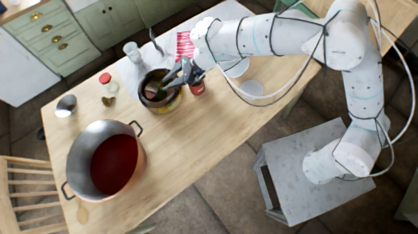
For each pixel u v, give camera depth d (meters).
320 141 0.919
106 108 0.942
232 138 0.870
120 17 2.017
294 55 1.153
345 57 0.371
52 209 1.188
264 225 1.199
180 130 0.889
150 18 2.248
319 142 0.916
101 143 0.811
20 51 1.427
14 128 1.553
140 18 2.197
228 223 1.210
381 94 0.471
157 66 1.106
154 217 1.217
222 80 1.055
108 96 0.984
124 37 2.265
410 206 1.039
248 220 1.221
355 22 0.367
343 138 0.572
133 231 0.877
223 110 0.954
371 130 0.535
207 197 1.317
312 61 1.127
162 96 0.934
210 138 0.869
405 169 1.368
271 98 0.991
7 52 1.355
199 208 1.269
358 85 0.461
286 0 1.355
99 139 0.797
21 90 1.601
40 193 0.755
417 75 1.938
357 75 0.448
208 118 0.928
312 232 1.158
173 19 2.469
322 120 1.676
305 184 0.800
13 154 1.408
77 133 0.852
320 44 0.387
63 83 1.886
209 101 0.982
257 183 1.379
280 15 0.449
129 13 2.066
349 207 1.239
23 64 1.499
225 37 0.550
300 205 0.748
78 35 1.744
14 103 1.611
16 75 1.500
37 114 1.655
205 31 0.585
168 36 1.245
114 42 2.204
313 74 1.073
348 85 0.490
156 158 0.805
